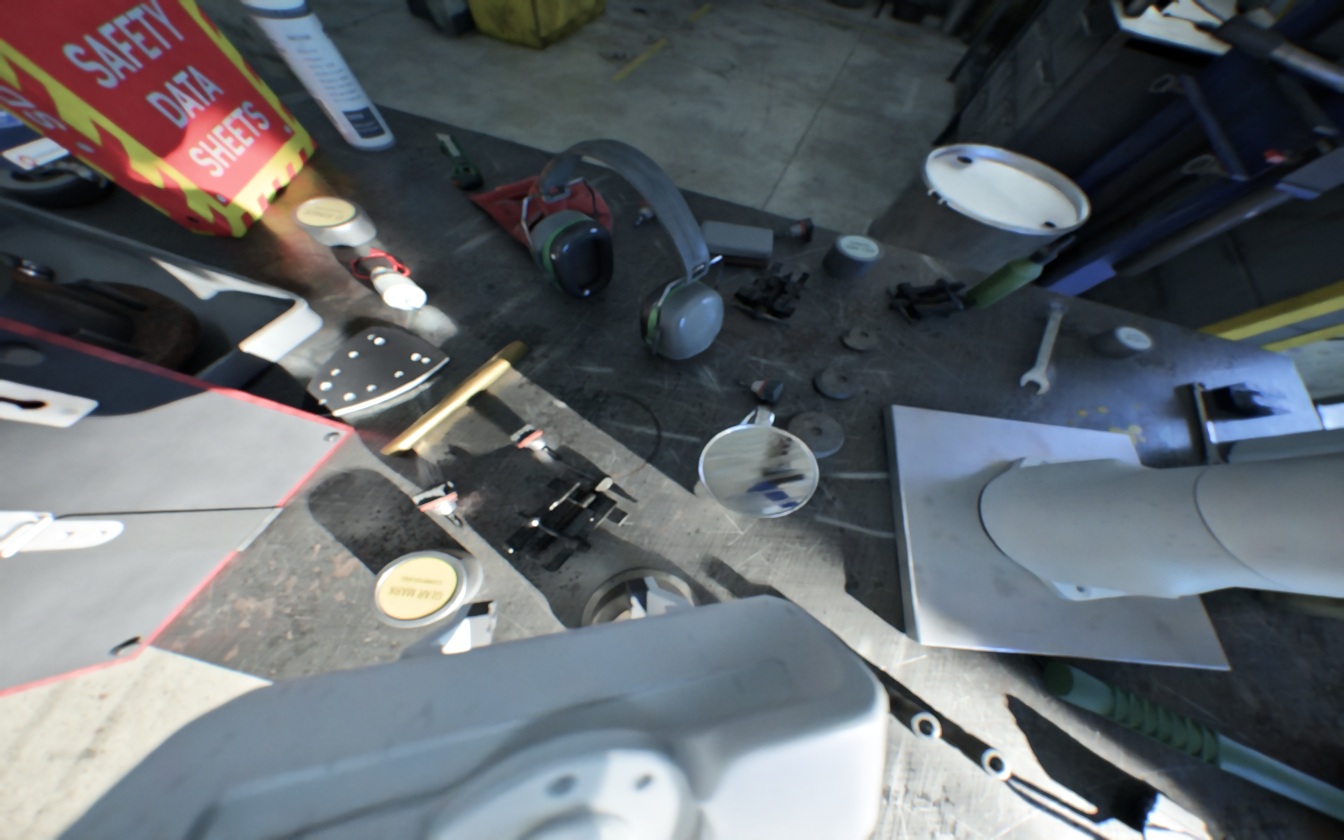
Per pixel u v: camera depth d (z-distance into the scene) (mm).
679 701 103
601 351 414
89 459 193
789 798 82
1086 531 285
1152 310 1306
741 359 432
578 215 356
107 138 317
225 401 238
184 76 363
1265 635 357
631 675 111
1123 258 1077
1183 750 283
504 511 327
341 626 278
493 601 165
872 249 490
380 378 361
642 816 80
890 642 316
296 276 411
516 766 73
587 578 311
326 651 270
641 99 2251
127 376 193
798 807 84
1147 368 505
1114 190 1515
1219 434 466
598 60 2405
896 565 346
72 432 184
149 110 341
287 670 263
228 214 410
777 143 2208
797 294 490
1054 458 400
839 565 340
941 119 2598
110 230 410
